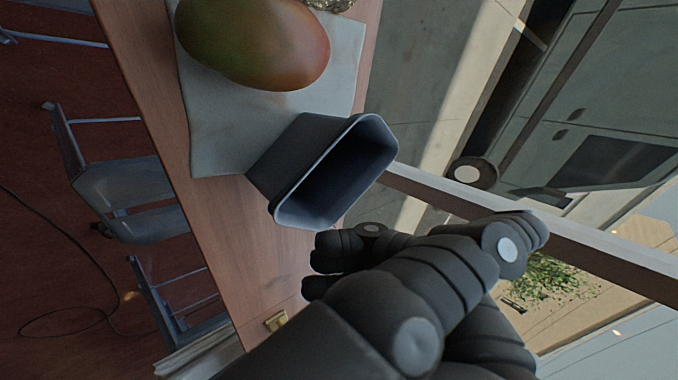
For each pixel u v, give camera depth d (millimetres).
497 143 3552
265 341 50
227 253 422
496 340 62
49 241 1047
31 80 775
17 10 690
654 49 2276
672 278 254
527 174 3418
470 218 399
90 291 1289
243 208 388
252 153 340
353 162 370
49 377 1417
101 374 1668
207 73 251
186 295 1778
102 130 956
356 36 344
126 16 193
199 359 963
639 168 2619
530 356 60
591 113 2734
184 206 319
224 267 437
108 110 935
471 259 66
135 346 1730
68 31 769
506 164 3555
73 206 1033
